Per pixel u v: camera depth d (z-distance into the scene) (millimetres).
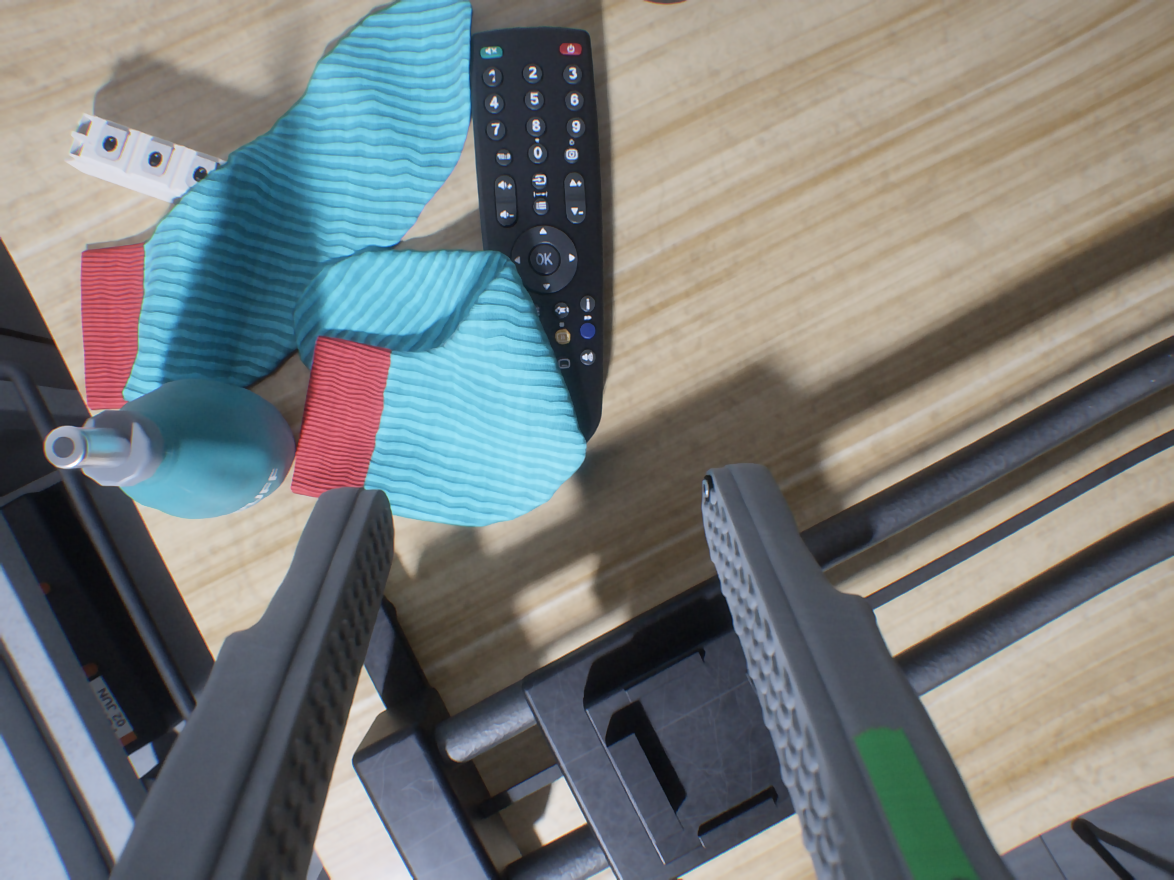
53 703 370
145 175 277
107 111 305
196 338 281
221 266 285
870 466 320
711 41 320
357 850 305
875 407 321
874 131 323
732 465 122
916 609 320
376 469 302
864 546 266
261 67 309
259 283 302
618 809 244
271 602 99
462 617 309
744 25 321
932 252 324
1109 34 330
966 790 70
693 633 246
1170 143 330
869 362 321
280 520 306
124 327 300
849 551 265
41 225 303
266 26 309
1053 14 329
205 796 72
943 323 323
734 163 319
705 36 320
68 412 487
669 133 318
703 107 319
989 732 321
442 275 301
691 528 315
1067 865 1248
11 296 585
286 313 304
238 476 243
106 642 636
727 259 318
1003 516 323
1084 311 327
